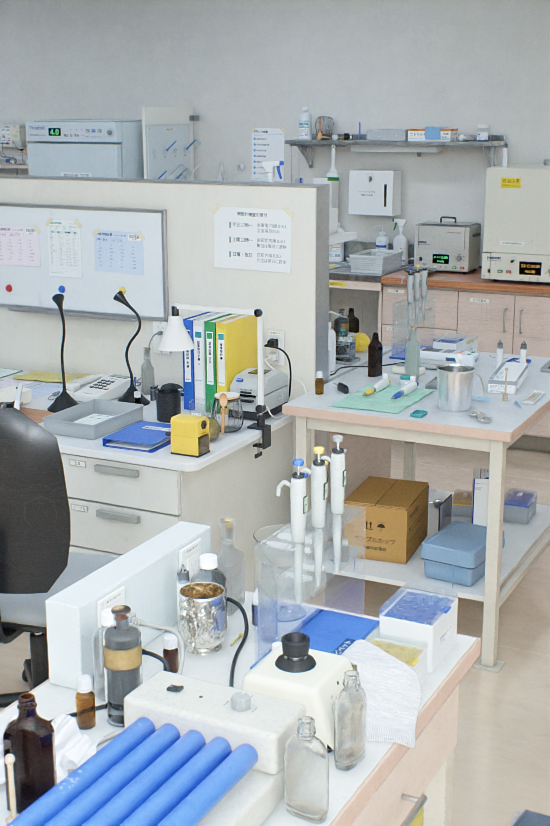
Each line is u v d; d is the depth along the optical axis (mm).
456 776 3172
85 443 3658
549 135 6203
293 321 4110
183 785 1433
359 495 4116
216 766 1497
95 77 7367
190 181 4205
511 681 3688
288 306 4106
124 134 6659
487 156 6259
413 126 6520
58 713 1776
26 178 4485
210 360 3971
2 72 7673
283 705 1573
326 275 4105
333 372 4329
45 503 2992
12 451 2926
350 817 1549
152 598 1994
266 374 3931
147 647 1988
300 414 3843
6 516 3019
